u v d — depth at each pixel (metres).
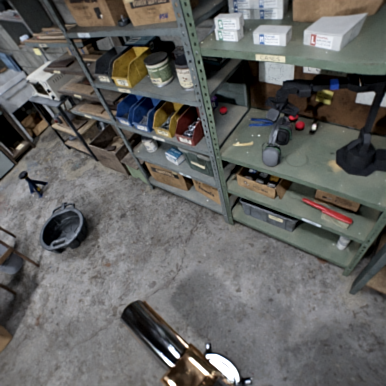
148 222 2.337
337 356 1.419
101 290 2.055
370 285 1.387
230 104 1.716
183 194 2.247
